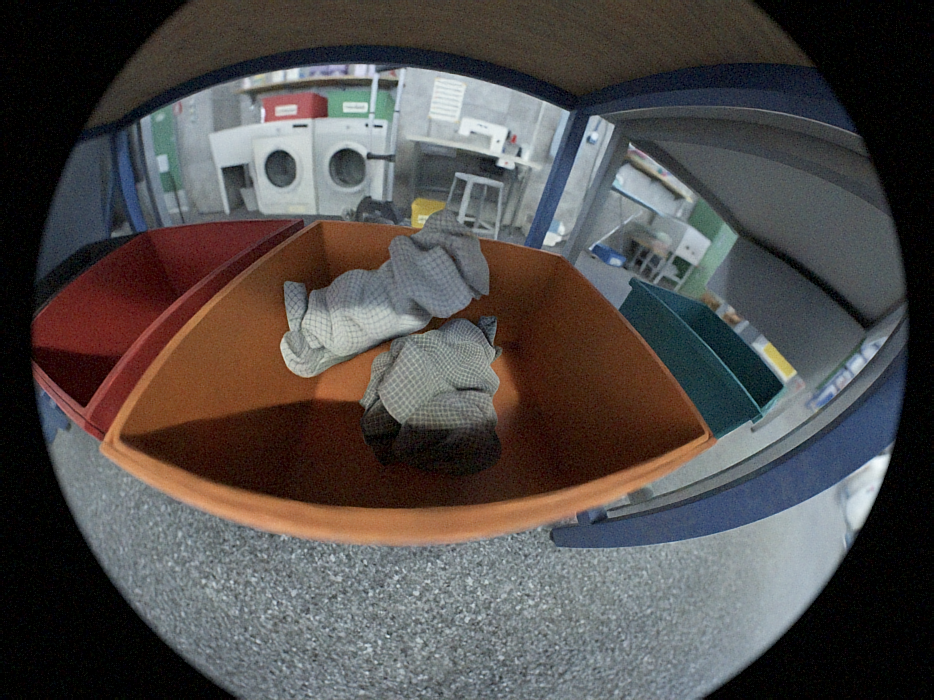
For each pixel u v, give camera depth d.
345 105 1.126
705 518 0.127
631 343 0.249
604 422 0.273
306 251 0.287
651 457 0.192
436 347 0.332
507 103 1.606
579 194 2.318
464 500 0.276
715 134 0.193
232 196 1.528
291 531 0.057
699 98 0.135
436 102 1.557
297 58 0.231
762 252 0.532
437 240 0.229
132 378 0.067
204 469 0.102
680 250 2.120
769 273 0.511
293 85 1.099
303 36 0.173
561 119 1.490
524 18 0.153
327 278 0.378
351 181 1.798
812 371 0.317
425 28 0.207
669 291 0.507
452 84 1.443
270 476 0.194
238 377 0.165
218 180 1.272
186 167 1.222
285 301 0.234
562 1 0.100
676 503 0.182
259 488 0.169
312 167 1.352
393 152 0.918
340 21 0.157
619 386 0.259
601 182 0.523
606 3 0.079
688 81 0.127
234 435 0.149
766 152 0.125
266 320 0.212
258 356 0.198
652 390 0.210
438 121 1.696
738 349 0.455
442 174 2.086
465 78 1.411
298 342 0.231
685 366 0.337
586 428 0.305
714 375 0.276
